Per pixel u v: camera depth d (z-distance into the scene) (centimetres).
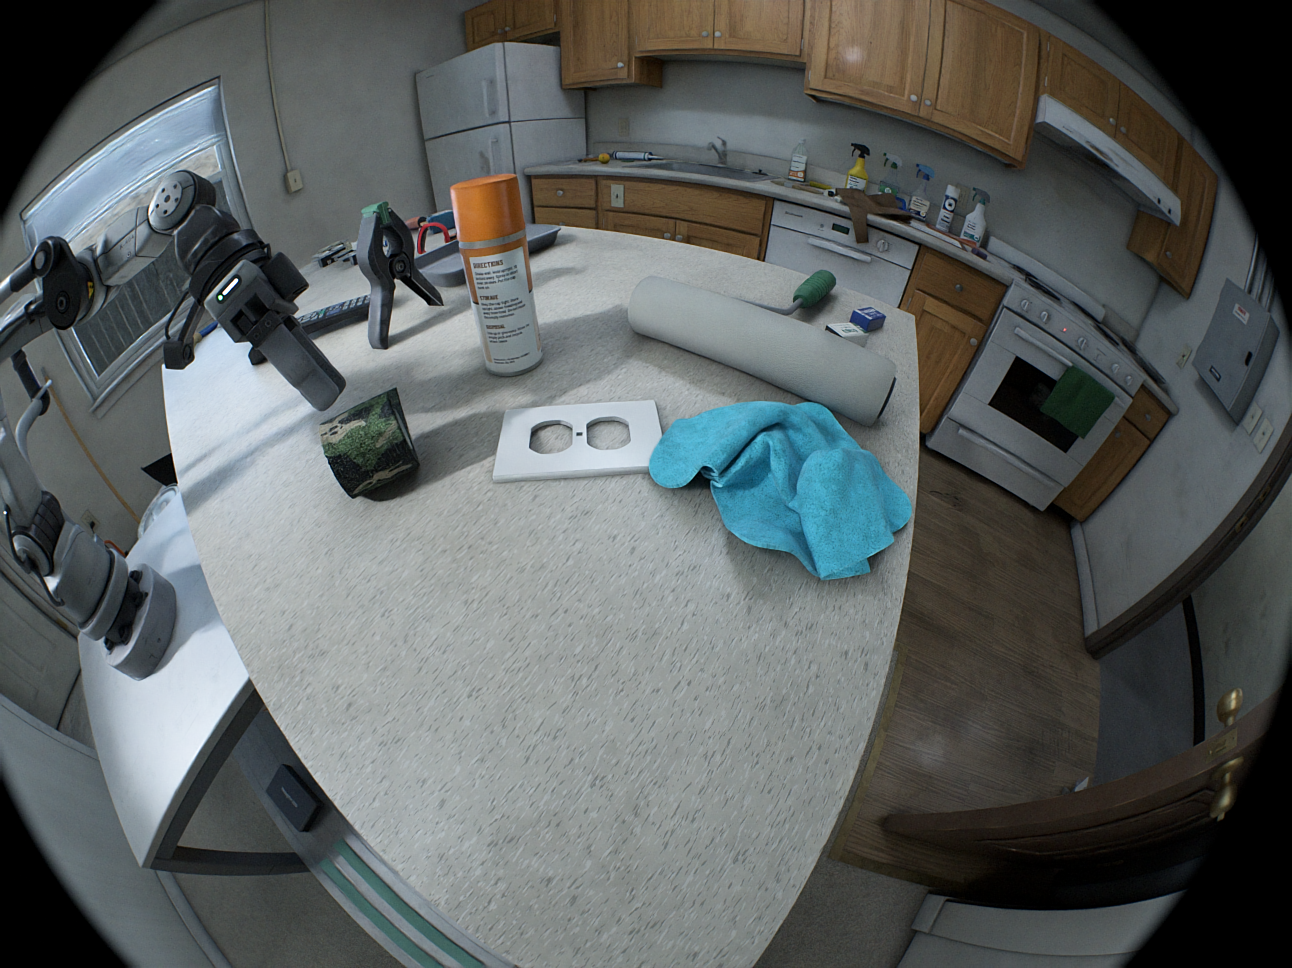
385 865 35.4
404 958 25.7
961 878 53.8
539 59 127.0
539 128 158.5
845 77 88.8
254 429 30.0
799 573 20.9
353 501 24.1
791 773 14.4
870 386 25.2
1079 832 21.6
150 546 32.6
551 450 26.9
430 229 70.6
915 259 114.7
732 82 131.2
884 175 130.3
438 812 13.1
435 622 19.0
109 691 18.2
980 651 99.0
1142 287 65.5
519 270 26.4
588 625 19.2
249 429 30.0
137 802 11.9
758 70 120.1
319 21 62.1
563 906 10.9
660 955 9.4
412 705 16.2
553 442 27.4
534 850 12.5
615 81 134.8
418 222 74.6
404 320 41.8
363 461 21.3
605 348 35.3
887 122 109.4
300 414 30.9
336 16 66.6
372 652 17.7
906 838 67.1
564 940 9.8
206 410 33.5
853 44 74.6
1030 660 93.1
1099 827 17.8
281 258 15.8
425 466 26.1
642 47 113.9
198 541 21.4
